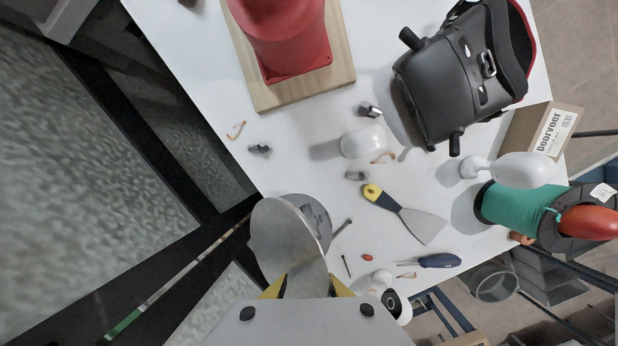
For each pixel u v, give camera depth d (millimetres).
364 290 340
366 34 213
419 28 208
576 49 753
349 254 314
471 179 264
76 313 151
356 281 334
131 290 197
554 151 207
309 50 178
